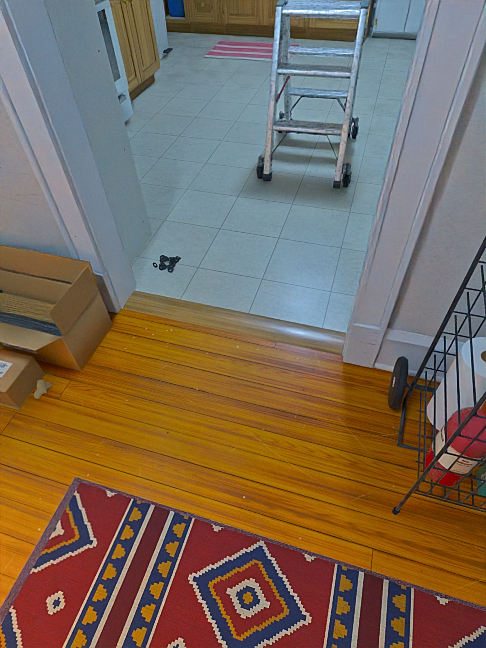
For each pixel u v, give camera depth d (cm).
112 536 115.4
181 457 130.4
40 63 108.0
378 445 131.0
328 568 108.6
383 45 389.7
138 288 181.8
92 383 149.8
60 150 122.2
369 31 420.1
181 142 272.1
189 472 127.2
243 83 337.4
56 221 141.1
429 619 100.9
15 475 128.3
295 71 204.3
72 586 107.8
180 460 129.8
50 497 123.5
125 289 173.0
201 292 178.9
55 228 148.5
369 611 102.3
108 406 143.3
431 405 115.4
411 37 398.7
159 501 121.8
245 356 155.6
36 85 108.9
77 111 125.4
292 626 100.8
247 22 406.0
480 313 121.3
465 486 121.9
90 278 146.8
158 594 106.0
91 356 157.6
